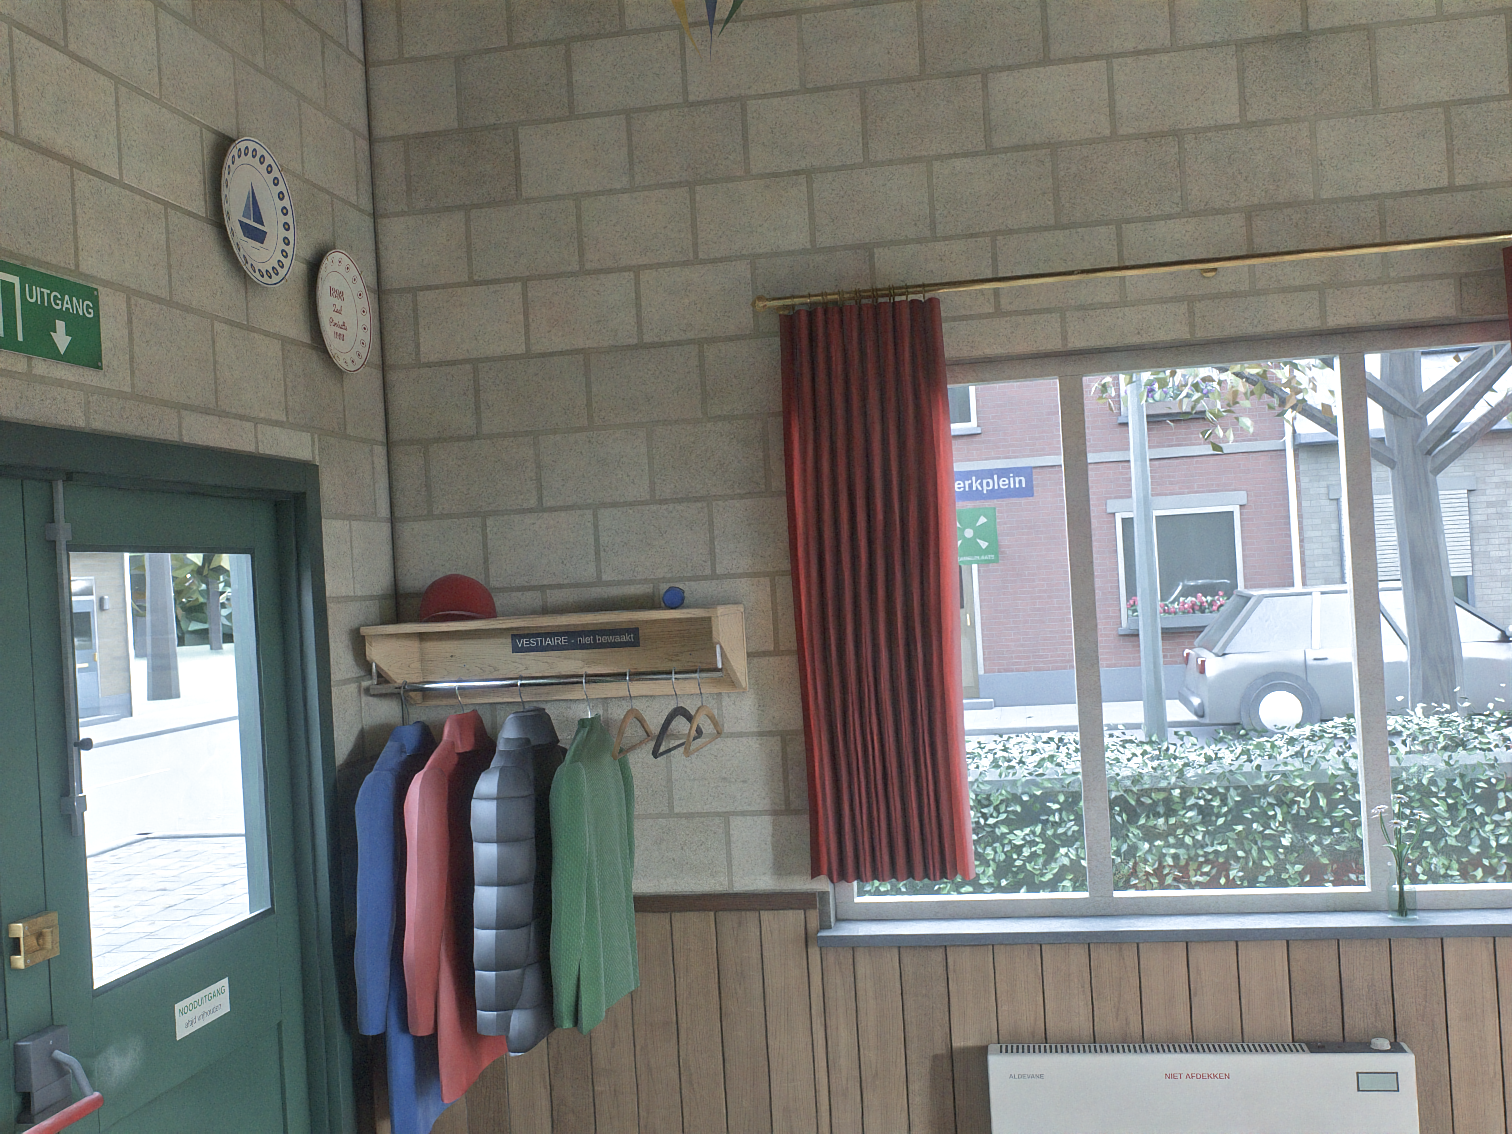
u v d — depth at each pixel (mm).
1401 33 3511
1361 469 3625
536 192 3875
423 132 3929
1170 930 3553
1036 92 3656
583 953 3372
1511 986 3472
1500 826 6034
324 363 3611
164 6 3006
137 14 2905
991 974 3677
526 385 3883
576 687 3843
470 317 3908
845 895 3846
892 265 3719
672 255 3815
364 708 3717
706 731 3807
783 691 3771
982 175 3679
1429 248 3502
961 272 3689
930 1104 3705
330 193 3705
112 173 2792
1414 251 3508
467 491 3913
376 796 3392
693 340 3808
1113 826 6295
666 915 3818
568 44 3861
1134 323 3618
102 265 2743
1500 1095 3478
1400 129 3512
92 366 2685
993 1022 3677
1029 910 3767
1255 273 3570
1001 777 6491
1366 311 3527
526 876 3324
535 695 3862
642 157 3826
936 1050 3702
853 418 3613
